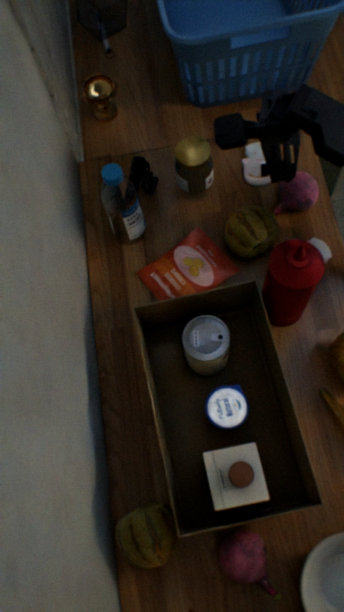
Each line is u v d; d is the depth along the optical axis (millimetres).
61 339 703
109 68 1145
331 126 731
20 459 479
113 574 788
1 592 395
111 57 1155
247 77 1010
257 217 888
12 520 438
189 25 1161
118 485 848
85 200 1037
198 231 982
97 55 1161
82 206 1037
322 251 942
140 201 1024
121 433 875
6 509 429
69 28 1193
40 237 680
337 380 872
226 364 895
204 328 810
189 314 889
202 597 782
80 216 1007
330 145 730
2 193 552
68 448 650
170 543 744
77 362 777
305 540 795
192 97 1093
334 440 840
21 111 687
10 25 703
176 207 1012
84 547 649
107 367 916
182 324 924
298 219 979
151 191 1011
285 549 794
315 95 731
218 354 794
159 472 849
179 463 847
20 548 445
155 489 840
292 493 816
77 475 672
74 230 923
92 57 1161
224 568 743
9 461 452
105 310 953
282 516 810
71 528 606
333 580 767
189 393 884
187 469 842
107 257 989
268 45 933
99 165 1062
